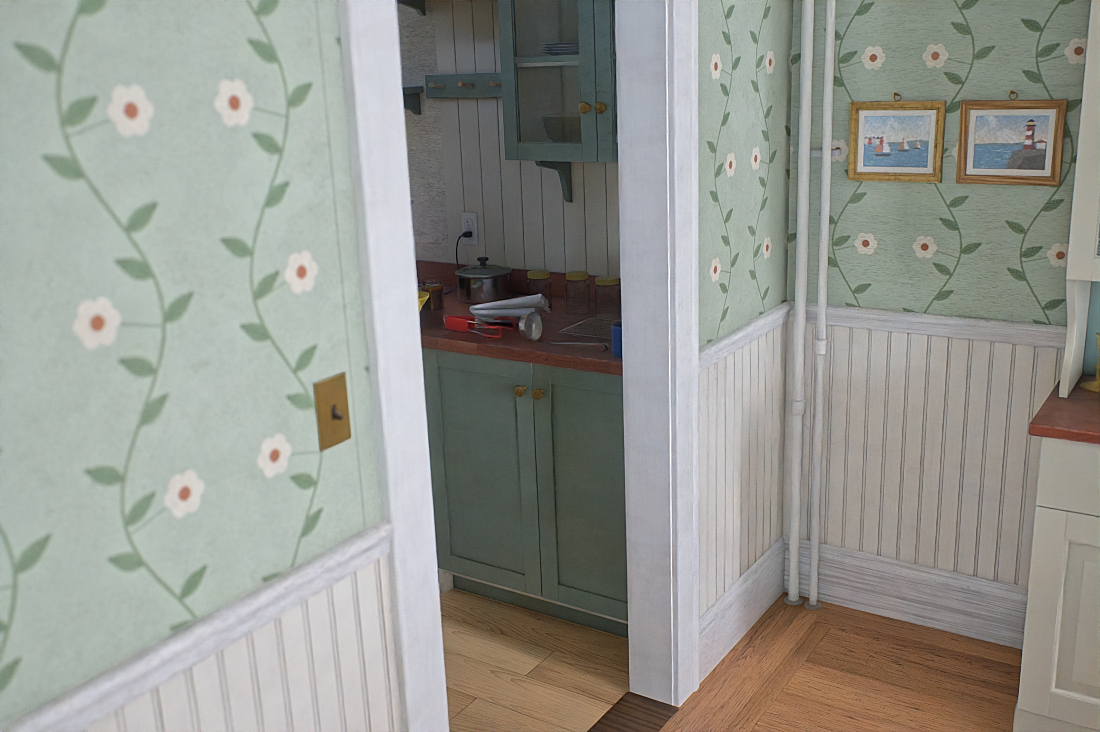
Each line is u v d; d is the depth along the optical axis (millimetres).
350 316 1755
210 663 1590
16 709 1344
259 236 1577
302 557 1729
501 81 3333
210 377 1534
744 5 2848
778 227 3226
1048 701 2715
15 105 1252
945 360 3127
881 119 3059
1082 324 2790
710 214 2827
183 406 1501
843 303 3257
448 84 3822
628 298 2749
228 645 1616
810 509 3486
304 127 1624
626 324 2772
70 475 1368
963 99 2930
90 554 1406
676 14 2507
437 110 3917
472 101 3806
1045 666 2697
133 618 1473
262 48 1541
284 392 1654
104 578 1428
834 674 3117
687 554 2916
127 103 1373
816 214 3235
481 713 3002
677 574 2885
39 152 1283
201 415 1528
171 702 1539
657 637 2967
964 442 3156
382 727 1942
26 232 1282
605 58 3117
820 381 3282
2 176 1250
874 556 3397
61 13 1286
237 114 1518
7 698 1333
